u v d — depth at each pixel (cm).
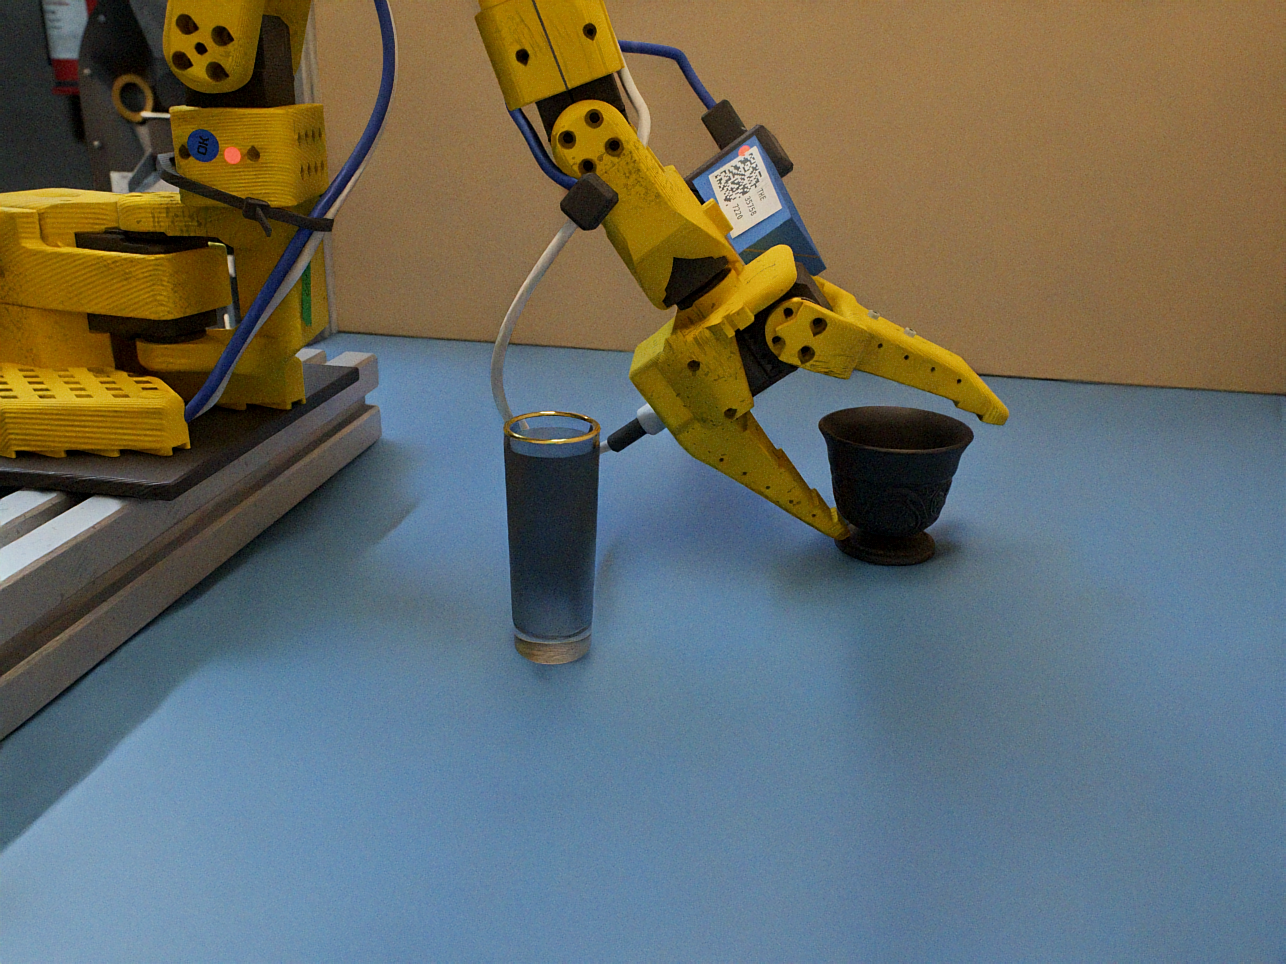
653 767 27.5
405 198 65.9
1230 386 61.4
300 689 30.5
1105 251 60.1
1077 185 59.2
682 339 35.1
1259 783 27.5
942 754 28.3
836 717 29.8
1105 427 54.8
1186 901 23.5
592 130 32.2
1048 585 37.8
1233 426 55.4
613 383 60.2
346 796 26.2
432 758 27.7
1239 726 29.9
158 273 34.4
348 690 30.5
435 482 45.6
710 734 28.9
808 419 54.9
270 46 33.2
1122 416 56.6
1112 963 21.8
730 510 43.5
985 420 37.2
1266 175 57.4
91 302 35.4
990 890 23.7
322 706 29.7
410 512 42.5
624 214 33.1
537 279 33.3
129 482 32.4
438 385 59.0
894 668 32.3
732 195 39.1
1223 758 28.4
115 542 31.6
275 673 31.3
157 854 24.1
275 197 33.0
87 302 35.5
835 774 27.4
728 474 38.4
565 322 66.9
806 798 26.5
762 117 60.8
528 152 63.7
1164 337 61.1
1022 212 60.1
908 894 23.5
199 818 25.3
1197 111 56.9
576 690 30.8
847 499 38.8
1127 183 58.7
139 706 29.5
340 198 34.6
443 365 62.8
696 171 40.4
